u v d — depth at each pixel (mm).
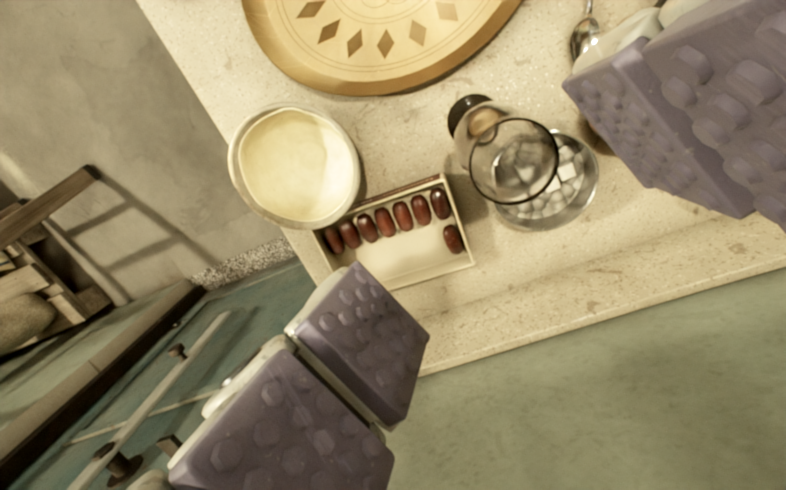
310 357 57
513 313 451
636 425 294
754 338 314
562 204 425
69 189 1310
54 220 1532
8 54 1286
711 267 380
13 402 1094
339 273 72
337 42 392
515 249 478
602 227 459
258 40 382
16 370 1452
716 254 393
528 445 317
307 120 399
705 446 263
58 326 1569
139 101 1318
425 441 365
